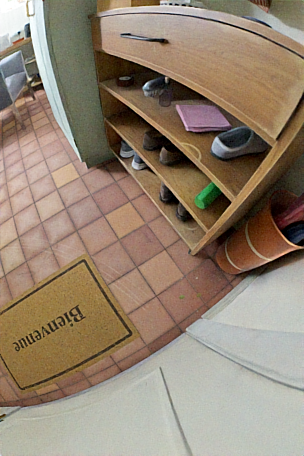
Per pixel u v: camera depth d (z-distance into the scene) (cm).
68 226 88.9
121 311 73.4
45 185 99.1
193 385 28.9
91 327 69.7
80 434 20.3
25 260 80.2
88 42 42.7
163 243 87.5
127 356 66.0
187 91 57.6
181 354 50.2
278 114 18.2
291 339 20.2
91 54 48.6
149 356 65.2
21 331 65.2
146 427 19.6
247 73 17.7
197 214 57.0
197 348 47.4
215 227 49.9
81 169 104.5
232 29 12.9
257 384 17.8
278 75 14.1
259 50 13.1
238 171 40.8
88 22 33.4
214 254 86.2
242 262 65.1
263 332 28.9
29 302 71.5
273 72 14.3
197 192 60.5
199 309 75.5
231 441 8.7
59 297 73.9
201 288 79.4
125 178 102.4
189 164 65.7
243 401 16.0
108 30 31.2
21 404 46.6
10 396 47.3
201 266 83.6
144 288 78.6
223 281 80.9
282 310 32.8
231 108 25.3
